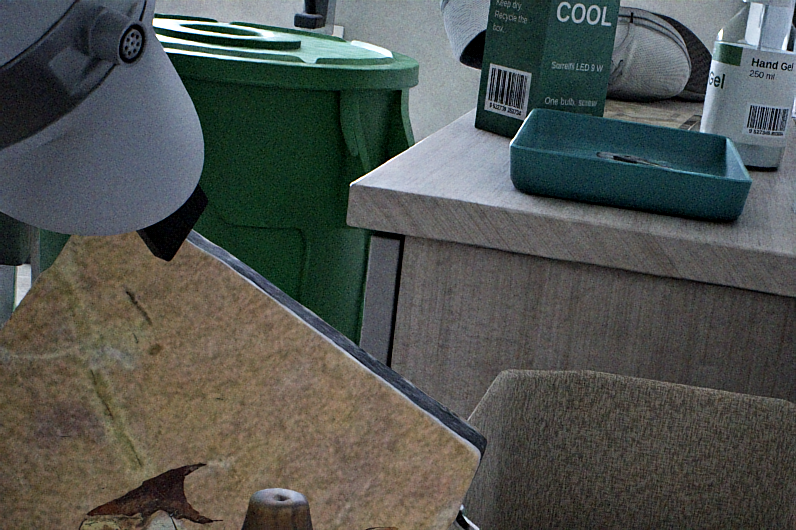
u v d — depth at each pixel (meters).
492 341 0.760
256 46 2.467
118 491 0.430
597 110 0.989
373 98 2.448
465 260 0.748
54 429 0.427
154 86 0.312
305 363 0.423
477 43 1.265
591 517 0.676
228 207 2.357
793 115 1.413
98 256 0.419
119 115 0.305
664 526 0.673
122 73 0.297
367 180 0.750
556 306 0.750
